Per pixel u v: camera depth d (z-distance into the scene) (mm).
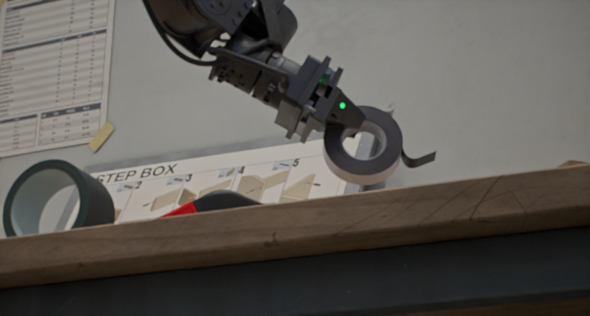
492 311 1359
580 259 1077
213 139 1979
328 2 1951
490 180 1085
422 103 1843
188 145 1996
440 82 1838
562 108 1750
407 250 1146
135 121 2051
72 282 1293
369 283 1154
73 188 2071
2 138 2159
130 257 1221
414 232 1117
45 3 2192
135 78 2072
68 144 2095
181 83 2031
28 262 1271
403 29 1885
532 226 1092
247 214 1177
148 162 2003
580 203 1046
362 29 1915
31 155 2124
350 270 1165
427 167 1815
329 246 1162
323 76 1566
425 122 1833
